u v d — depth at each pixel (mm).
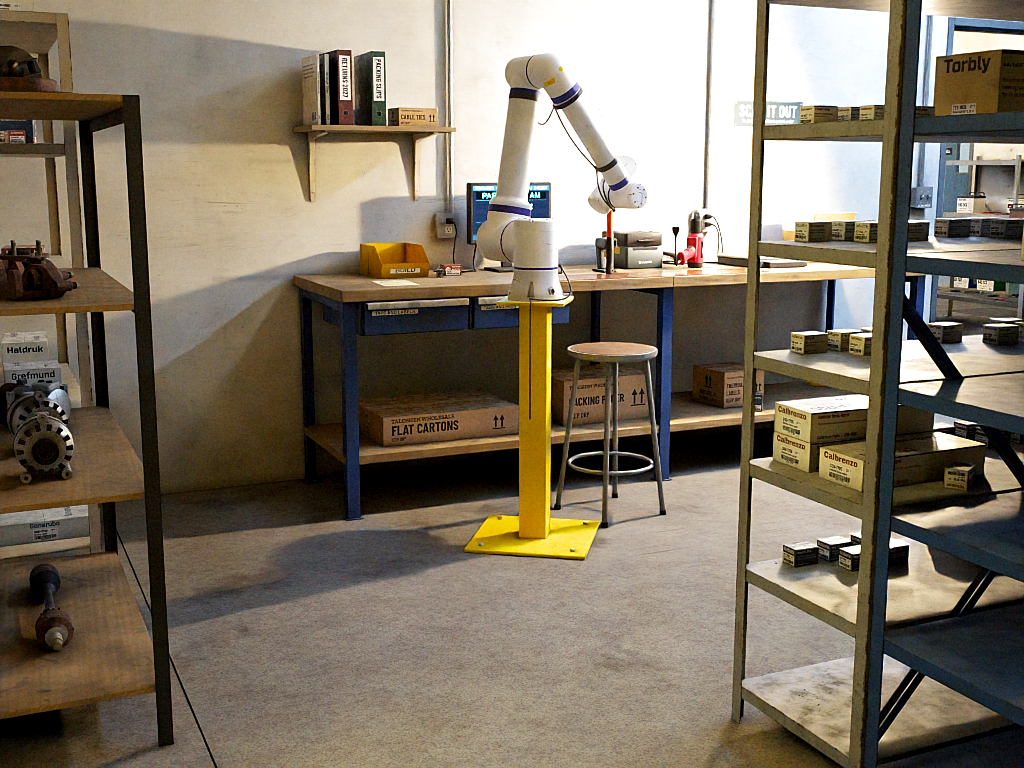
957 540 2196
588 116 4229
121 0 4575
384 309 4469
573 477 5213
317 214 5031
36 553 3708
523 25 5285
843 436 2707
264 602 3702
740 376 5488
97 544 3768
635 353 4442
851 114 2679
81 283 3063
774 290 6095
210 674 3173
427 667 3218
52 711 2956
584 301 5639
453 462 5480
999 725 2668
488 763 2697
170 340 4858
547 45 5349
